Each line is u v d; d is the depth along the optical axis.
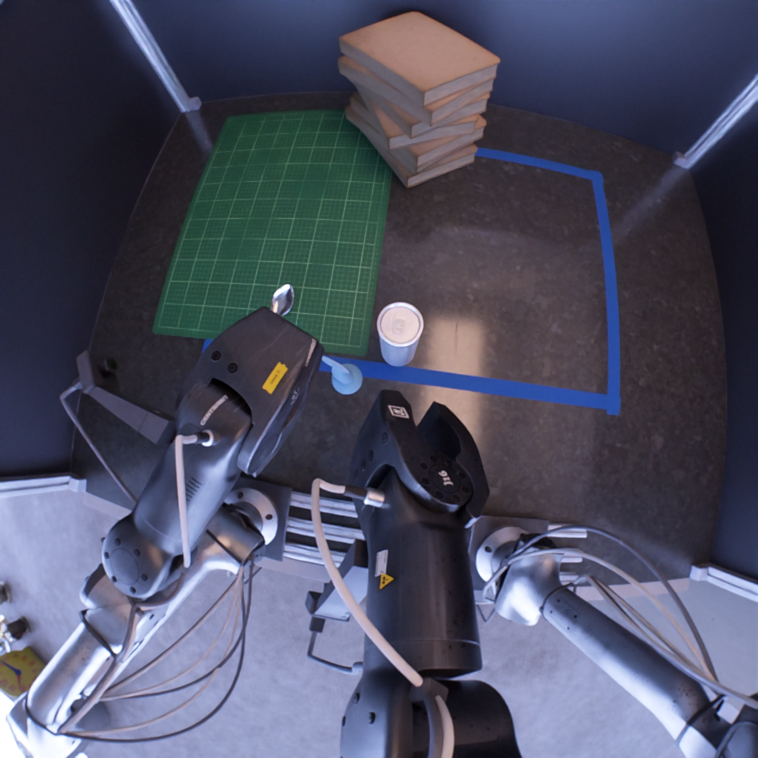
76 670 0.184
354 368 0.589
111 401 0.242
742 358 0.493
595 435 0.547
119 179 0.621
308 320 0.611
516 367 0.577
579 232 0.611
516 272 0.605
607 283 0.590
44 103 0.365
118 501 0.582
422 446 0.233
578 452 0.544
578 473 0.538
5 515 1.334
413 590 0.160
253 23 0.516
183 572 0.241
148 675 1.154
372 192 0.648
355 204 0.645
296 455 0.577
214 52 0.586
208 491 0.242
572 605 0.292
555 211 0.622
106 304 0.657
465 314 0.598
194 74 0.647
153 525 0.229
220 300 0.631
